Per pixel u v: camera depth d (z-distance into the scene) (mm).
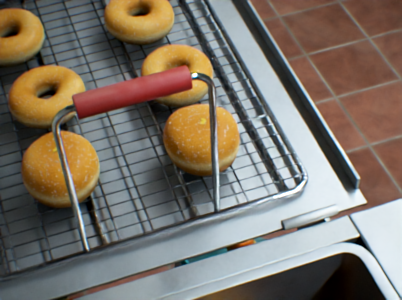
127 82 711
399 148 2183
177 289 824
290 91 1011
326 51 2462
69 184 771
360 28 2529
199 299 821
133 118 989
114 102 705
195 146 875
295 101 1000
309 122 978
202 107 907
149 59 988
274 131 970
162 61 988
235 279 830
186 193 906
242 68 1022
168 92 718
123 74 1022
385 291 813
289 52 2466
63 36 1086
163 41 1075
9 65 1022
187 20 1080
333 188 914
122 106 711
